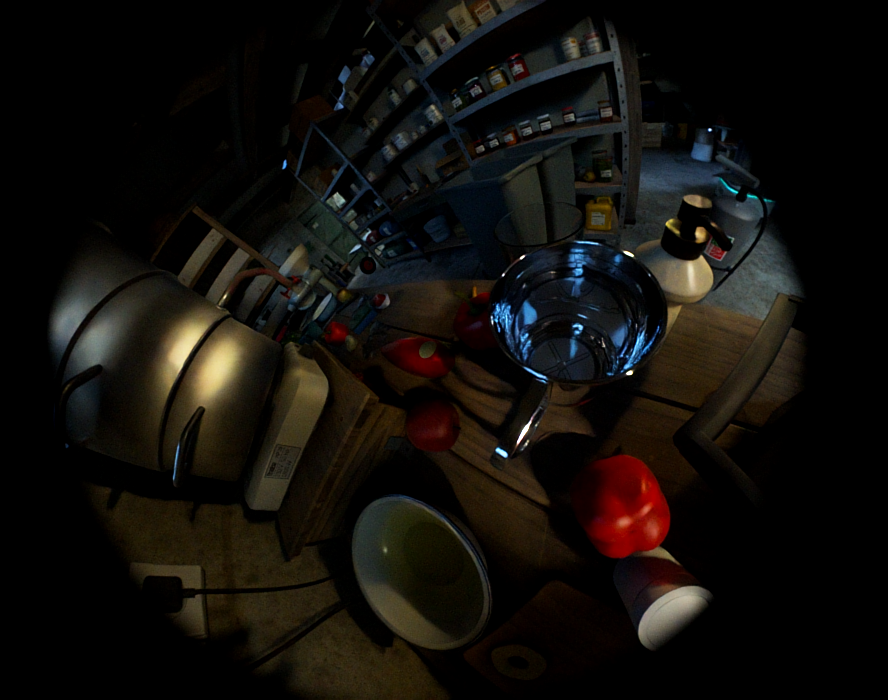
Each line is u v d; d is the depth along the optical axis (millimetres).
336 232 3656
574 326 180
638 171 494
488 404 227
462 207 722
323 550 199
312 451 200
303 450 183
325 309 718
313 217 3151
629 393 133
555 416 173
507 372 232
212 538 92
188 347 97
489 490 171
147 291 64
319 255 3557
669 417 94
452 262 1883
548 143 451
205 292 720
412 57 409
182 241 434
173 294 93
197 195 770
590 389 81
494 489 169
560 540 103
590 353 165
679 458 72
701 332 90
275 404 184
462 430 229
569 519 115
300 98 1567
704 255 262
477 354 273
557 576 78
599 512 69
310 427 185
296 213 2861
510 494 157
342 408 203
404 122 969
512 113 652
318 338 670
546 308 169
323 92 667
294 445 172
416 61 437
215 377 118
